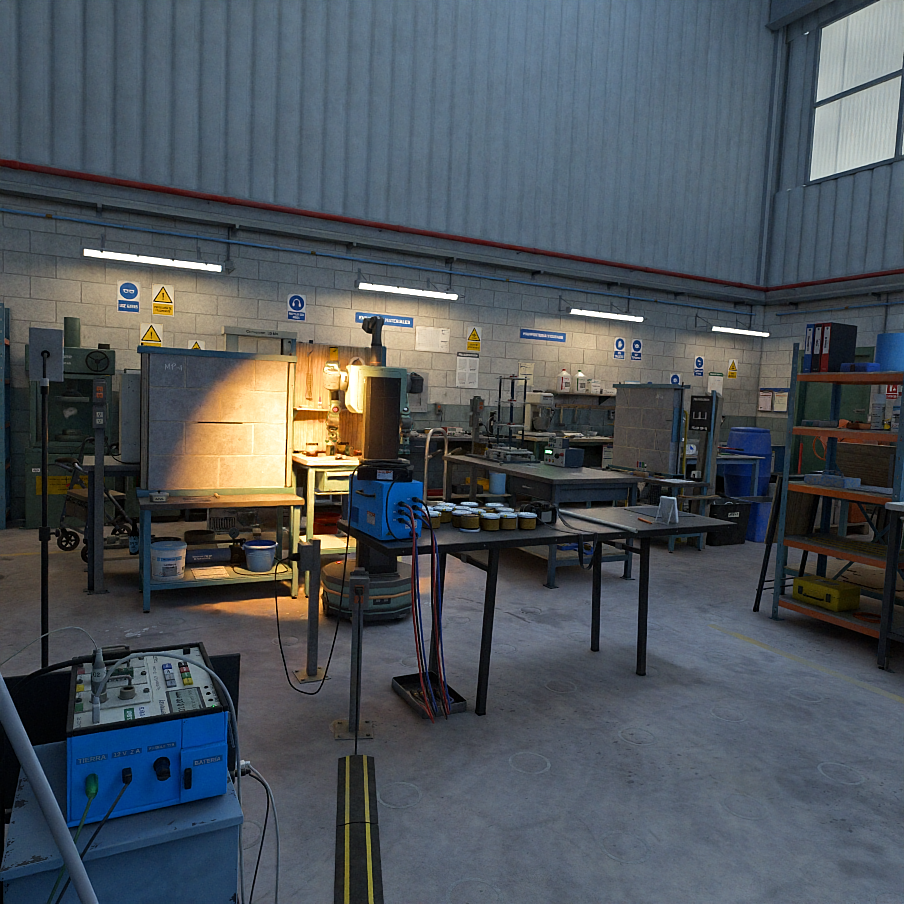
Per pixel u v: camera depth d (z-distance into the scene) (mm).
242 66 6881
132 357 6601
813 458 9973
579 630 3896
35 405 5808
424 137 7835
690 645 3730
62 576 4518
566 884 1834
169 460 4088
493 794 2238
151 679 938
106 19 6312
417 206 7869
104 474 4208
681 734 2707
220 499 4073
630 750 2563
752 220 10361
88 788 764
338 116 7365
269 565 4258
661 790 2305
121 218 6455
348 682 3056
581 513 3450
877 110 9155
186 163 6724
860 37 9363
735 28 9913
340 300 7490
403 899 1753
